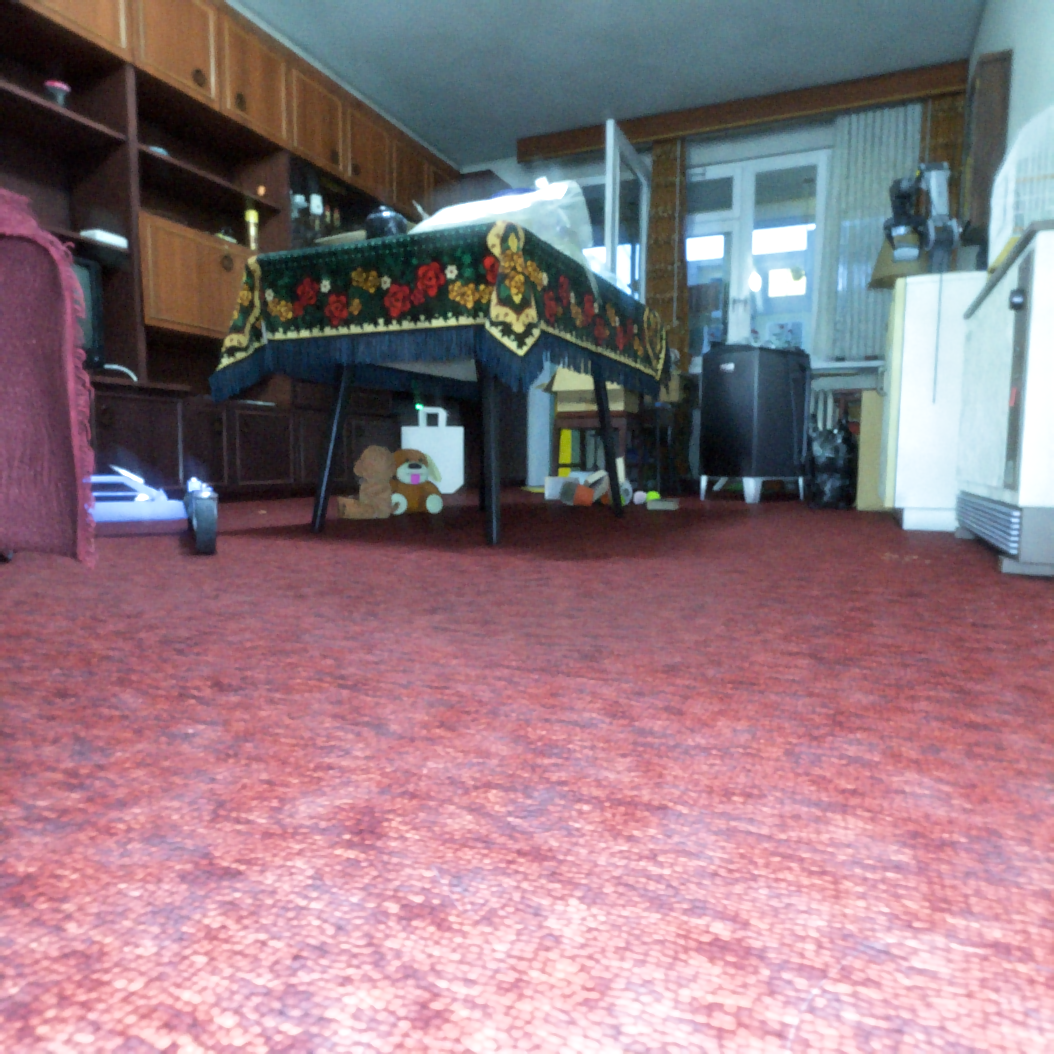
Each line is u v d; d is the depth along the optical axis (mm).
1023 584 1352
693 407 5175
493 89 4889
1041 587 1321
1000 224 1736
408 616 1041
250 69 3523
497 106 5124
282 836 435
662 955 333
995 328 1701
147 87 3145
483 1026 291
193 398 3332
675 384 4548
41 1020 292
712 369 4029
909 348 2399
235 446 3543
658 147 5304
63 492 613
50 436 614
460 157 5998
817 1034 288
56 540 619
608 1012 299
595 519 2738
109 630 944
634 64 4566
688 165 5445
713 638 926
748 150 5274
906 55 4443
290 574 1405
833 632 963
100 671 765
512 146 5779
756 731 609
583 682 739
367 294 1882
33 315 596
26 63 2960
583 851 421
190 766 532
